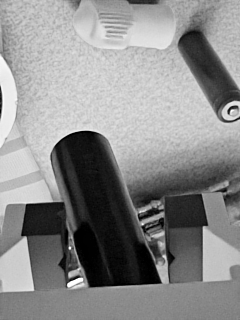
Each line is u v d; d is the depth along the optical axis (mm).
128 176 513
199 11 439
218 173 537
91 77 449
